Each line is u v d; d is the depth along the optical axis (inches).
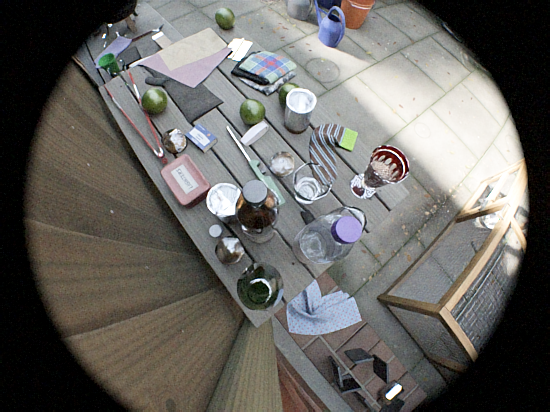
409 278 48.73
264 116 23.36
